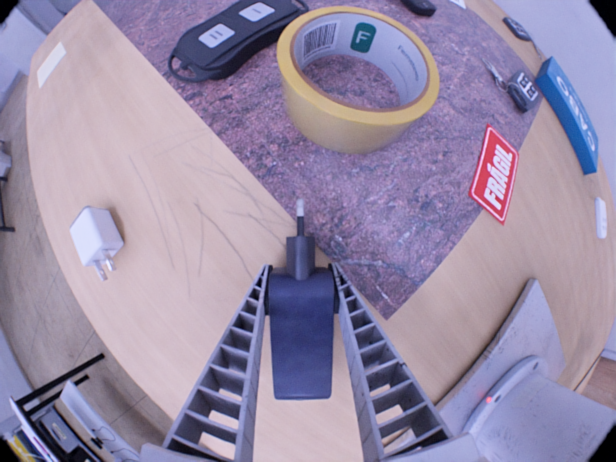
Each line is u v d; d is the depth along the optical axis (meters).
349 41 0.142
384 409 0.068
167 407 0.146
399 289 0.153
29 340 0.910
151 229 0.152
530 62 0.171
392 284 0.153
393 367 0.074
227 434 0.052
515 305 0.152
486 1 0.175
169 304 0.150
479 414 0.129
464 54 0.163
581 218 0.164
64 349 0.934
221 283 0.152
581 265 0.162
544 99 0.169
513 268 0.158
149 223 0.152
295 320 0.111
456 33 0.164
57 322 0.941
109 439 0.602
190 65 0.141
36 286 0.941
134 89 0.155
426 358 0.153
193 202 0.153
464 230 0.155
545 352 0.142
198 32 0.136
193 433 0.054
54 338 0.933
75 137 0.152
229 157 0.155
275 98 0.155
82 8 0.158
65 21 0.157
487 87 0.162
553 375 0.142
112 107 0.154
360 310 0.100
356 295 0.110
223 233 0.153
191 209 0.153
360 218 0.154
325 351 0.110
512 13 0.171
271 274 0.117
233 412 0.063
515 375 0.130
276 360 0.110
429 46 0.161
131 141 0.153
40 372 0.900
